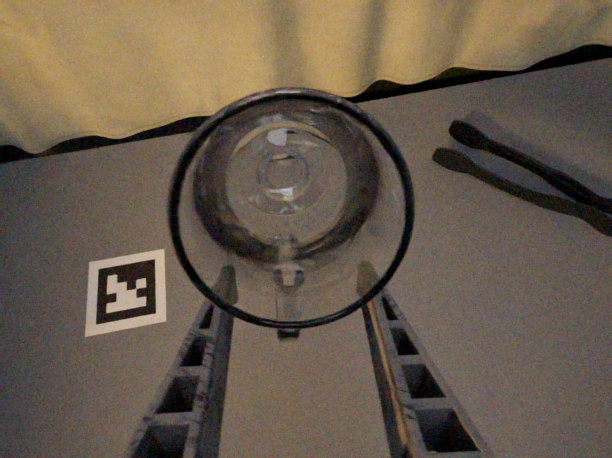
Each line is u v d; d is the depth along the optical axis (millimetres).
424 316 435
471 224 479
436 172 511
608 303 435
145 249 478
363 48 498
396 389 115
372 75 561
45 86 470
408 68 548
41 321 446
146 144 543
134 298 453
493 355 416
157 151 538
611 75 568
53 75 452
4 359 430
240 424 396
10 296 459
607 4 531
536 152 518
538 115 543
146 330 438
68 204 507
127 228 491
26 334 440
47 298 457
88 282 463
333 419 395
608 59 580
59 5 385
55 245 484
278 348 425
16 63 437
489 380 406
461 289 446
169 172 523
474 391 402
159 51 460
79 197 511
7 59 431
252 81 506
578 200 482
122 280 462
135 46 445
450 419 111
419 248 468
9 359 430
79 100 484
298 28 470
